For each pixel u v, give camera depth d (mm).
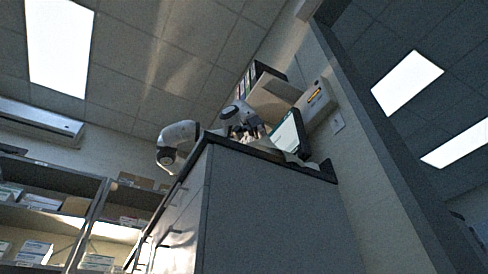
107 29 2479
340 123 1134
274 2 2335
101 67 2774
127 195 2708
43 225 2264
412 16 2455
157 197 2751
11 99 3031
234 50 2668
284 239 726
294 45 1870
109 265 2102
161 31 2506
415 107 3294
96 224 2274
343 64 1319
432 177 4472
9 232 2257
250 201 753
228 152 840
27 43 2548
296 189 892
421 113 3372
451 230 720
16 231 2285
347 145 1059
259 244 675
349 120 1097
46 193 2590
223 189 732
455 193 4886
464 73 2934
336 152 1104
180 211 856
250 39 2586
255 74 1559
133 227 2356
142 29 2487
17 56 2660
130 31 2498
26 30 2454
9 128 2763
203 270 561
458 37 2620
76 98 3061
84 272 1971
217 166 777
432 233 666
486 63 2846
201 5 2340
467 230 1238
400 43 2653
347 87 1162
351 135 1057
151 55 2687
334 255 782
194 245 606
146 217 2934
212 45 2621
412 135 3677
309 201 885
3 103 2746
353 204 934
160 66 2782
